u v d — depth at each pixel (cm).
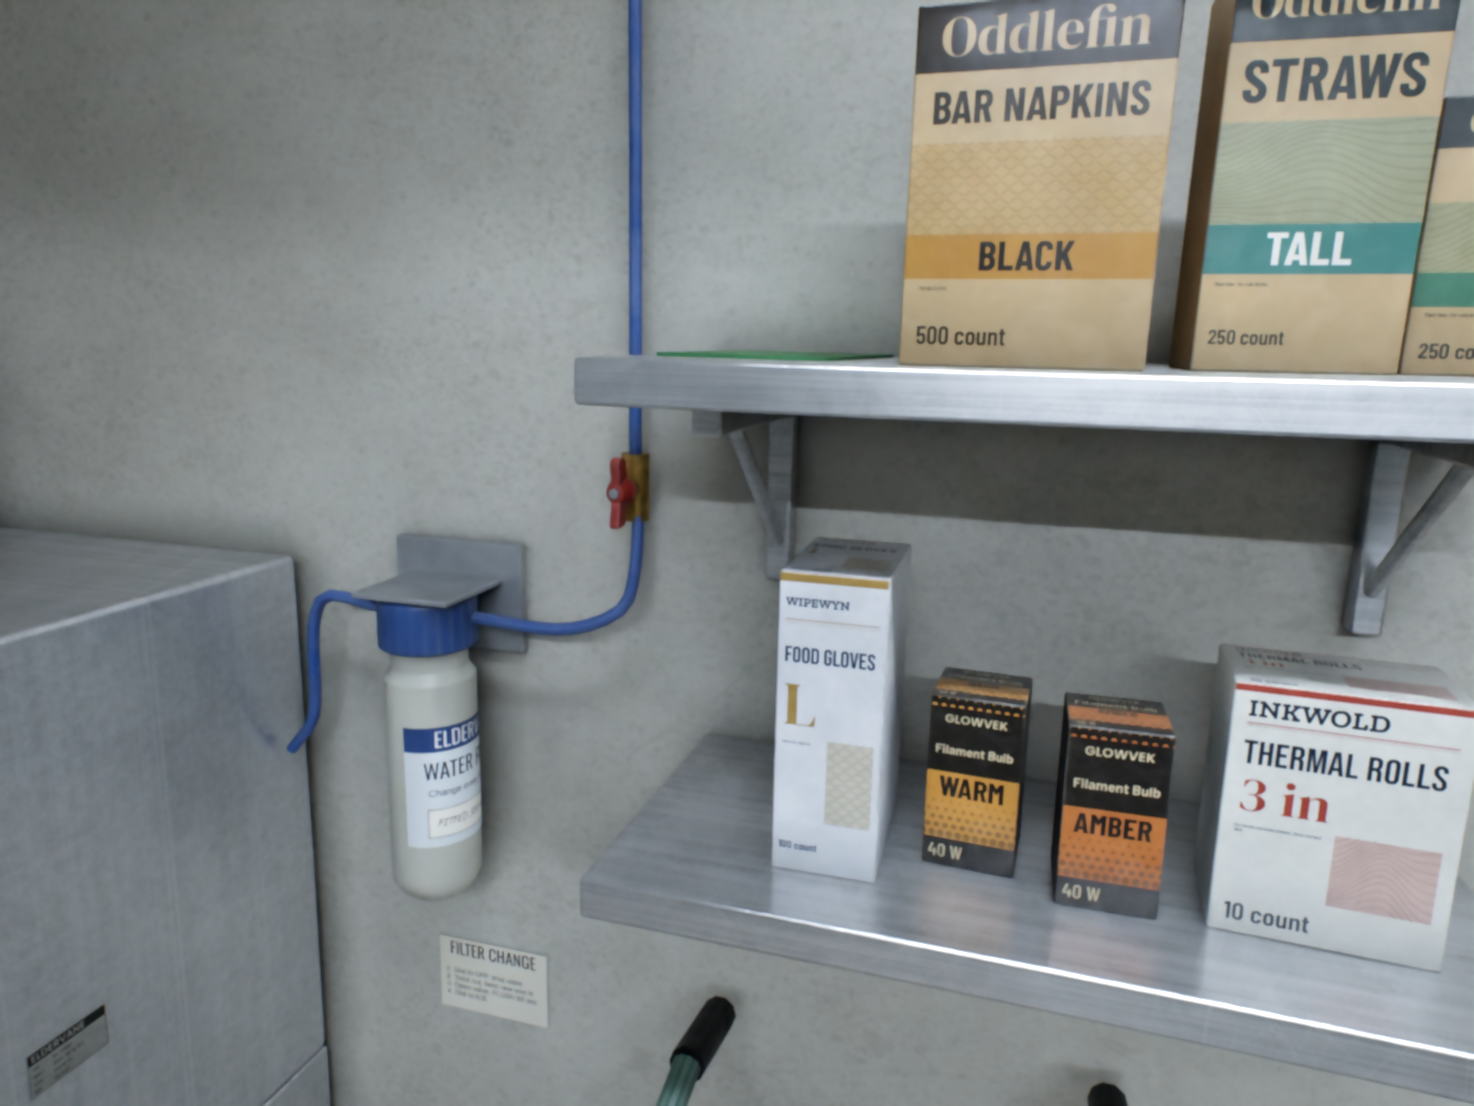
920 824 79.4
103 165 104.3
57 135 105.2
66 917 83.6
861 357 73.0
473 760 97.5
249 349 103.6
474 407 97.4
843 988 97.8
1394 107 55.9
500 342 95.2
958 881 71.3
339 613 106.7
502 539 99.3
